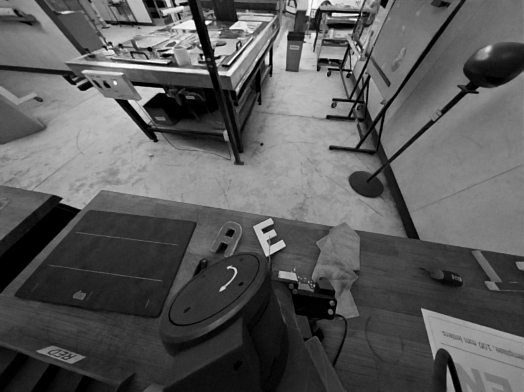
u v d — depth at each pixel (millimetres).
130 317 327
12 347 275
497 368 289
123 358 292
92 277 364
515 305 345
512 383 279
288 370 63
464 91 790
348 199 1539
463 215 955
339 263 378
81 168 1741
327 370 56
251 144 2011
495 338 313
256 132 2162
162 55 1272
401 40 1221
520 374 285
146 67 1160
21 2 2311
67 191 1560
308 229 443
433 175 1183
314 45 4220
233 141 1480
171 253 397
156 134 2113
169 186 1609
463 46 1101
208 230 438
